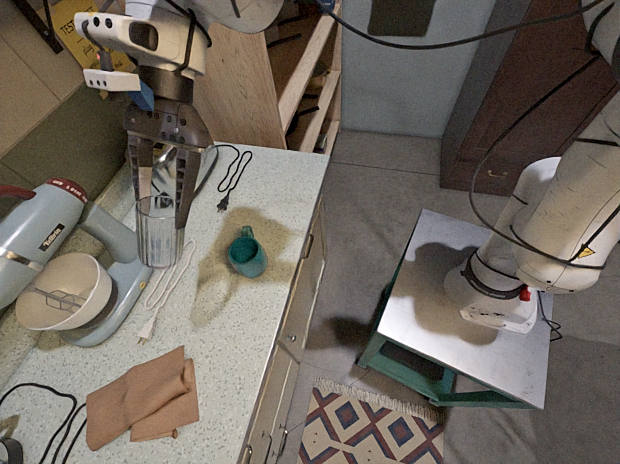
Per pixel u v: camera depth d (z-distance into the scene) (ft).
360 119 7.433
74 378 2.174
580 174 1.163
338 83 6.569
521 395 2.053
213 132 3.698
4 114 1.964
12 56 1.952
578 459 3.876
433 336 2.310
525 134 4.801
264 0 0.940
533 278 1.388
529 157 5.120
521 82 4.149
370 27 5.596
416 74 6.128
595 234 1.127
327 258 5.795
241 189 3.044
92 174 2.643
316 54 4.369
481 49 5.133
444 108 6.612
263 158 3.265
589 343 4.596
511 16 3.956
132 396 1.958
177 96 1.115
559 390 4.301
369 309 5.181
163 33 0.969
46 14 1.944
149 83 1.070
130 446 1.914
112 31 0.855
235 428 1.917
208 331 2.276
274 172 3.134
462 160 5.618
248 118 3.347
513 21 3.850
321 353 4.859
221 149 3.407
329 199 6.587
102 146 2.690
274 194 2.968
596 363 4.443
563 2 3.326
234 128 3.542
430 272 2.598
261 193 2.990
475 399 2.809
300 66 4.228
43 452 1.938
